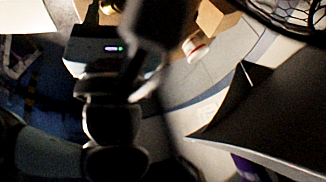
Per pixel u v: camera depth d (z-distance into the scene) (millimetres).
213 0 246
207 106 321
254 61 124
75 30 118
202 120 283
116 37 113
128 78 56
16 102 3386
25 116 1006
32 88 1795
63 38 1519
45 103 4869
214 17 222
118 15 265
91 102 64
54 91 3120
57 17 1317
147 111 1300
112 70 76
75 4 239
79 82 72
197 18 292
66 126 3588
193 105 488
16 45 1577
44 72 2146
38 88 3075
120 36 114
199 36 374
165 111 1056
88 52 95
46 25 300
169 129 753
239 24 262
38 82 2623
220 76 325
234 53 268
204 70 481
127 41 107
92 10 166
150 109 1322
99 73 74
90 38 109
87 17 152
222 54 352
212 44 442
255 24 166
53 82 2522
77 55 91
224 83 273
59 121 3844
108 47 100
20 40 1506
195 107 452
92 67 80
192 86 580
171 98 932
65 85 2638
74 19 1356
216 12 216
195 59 333
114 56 92
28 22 289
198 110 393
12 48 1630
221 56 357
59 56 1763
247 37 204
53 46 1606
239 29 260
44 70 2084
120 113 51
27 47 1607
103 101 61
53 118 3959
